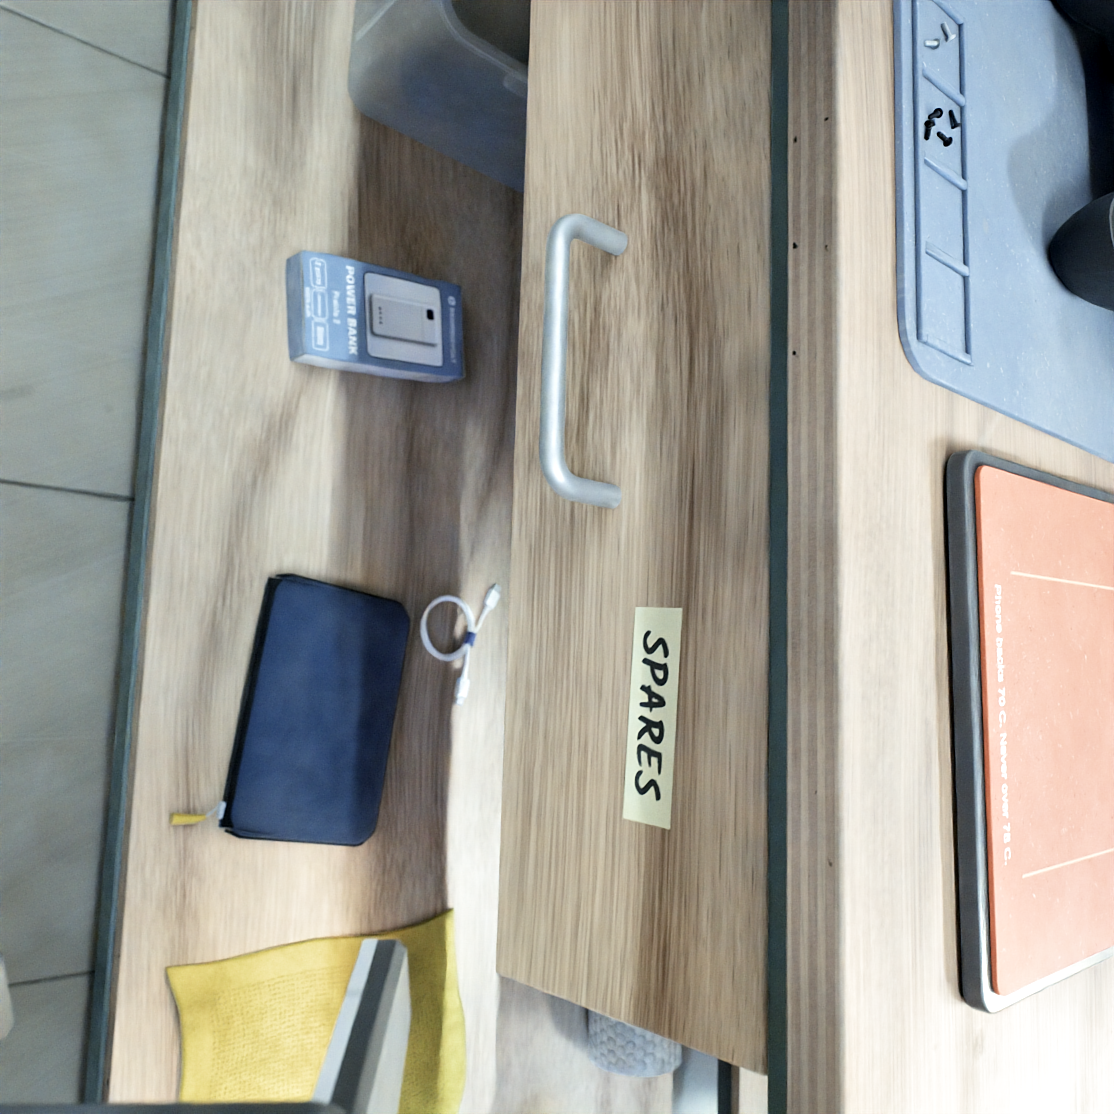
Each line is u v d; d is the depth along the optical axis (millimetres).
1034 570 323
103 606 865
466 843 892
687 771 336
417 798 861
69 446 856
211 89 783
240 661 765
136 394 897
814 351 280
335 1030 178
